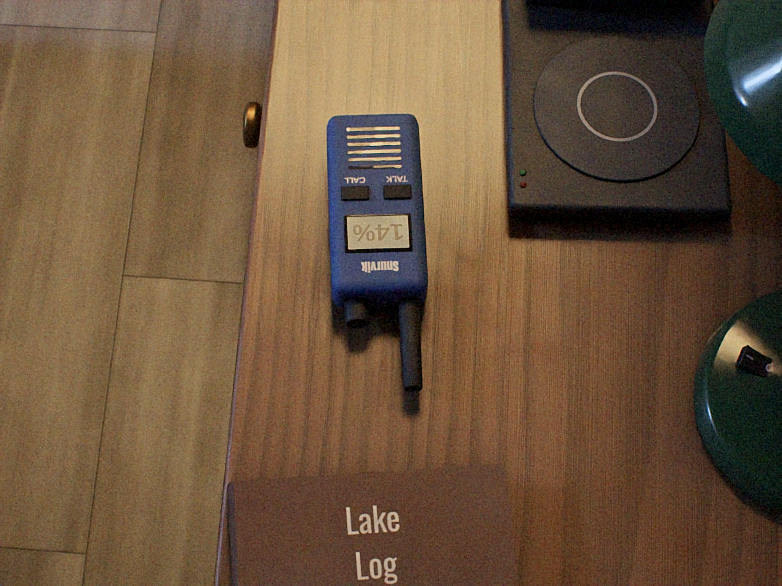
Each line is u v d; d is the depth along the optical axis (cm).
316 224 98.4
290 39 103.5
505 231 98.4
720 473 92.7
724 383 92.7
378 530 89.3
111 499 168.2
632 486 92.3
